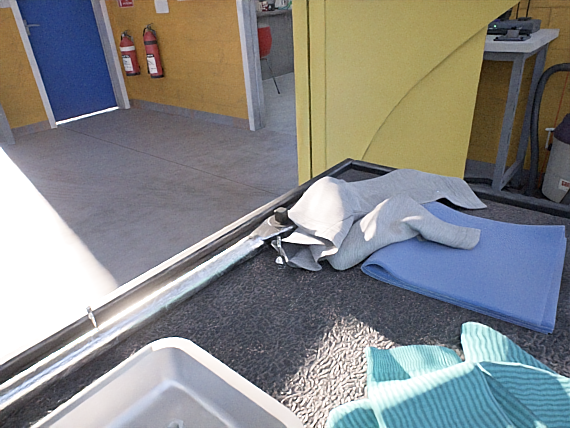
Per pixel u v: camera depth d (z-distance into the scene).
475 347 0.332
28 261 2.235
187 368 0.320
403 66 1.284
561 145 2.076
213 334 0.378
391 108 1.354
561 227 0.463
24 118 4.400
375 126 1.398
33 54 4.315
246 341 0.368
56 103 4.746
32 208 2.820
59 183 3.183
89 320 0.398
